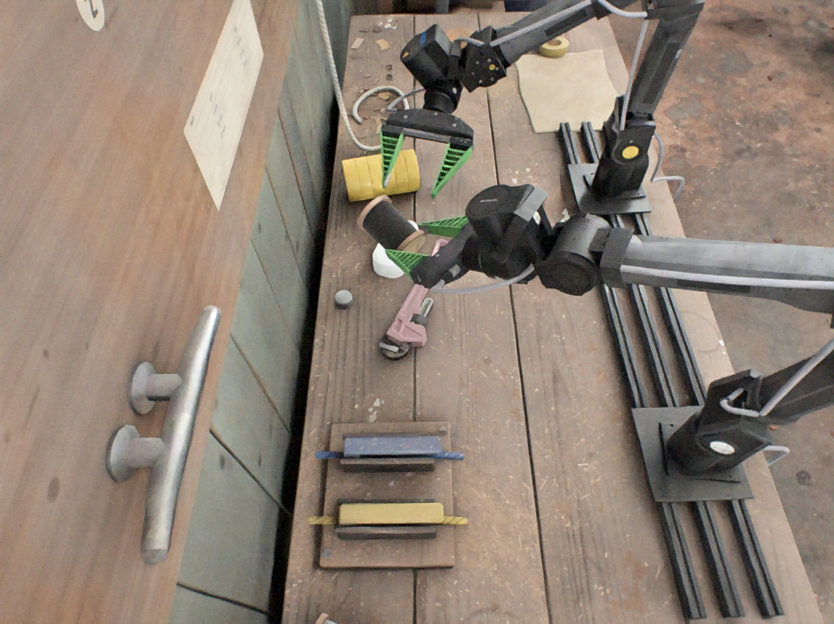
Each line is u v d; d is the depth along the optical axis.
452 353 0.924
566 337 0.936
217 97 0.575
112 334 0.376
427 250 1.047
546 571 0.738
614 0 0.766
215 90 0.569
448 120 0.869
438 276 0.682
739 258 0.494
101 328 0.364
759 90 2.650
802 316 1.948
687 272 0.511
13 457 0.285
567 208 1.098
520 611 0.713
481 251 0.652
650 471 0.779
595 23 1.459
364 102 1.299
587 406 0.866
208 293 0.544
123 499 0.387
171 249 0.466
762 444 0.627
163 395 0.404
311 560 0.753
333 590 0.732
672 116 2.560
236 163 0.631
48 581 0.310
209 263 0.548
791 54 2.803
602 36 1.425
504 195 0.588
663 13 0.755
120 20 0.392
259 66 0.725
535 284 0.998
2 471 0.277
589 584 0.728
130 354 0.399
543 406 0.868
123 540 0.386
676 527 0.745
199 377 0.412
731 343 1.896
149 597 0.421
